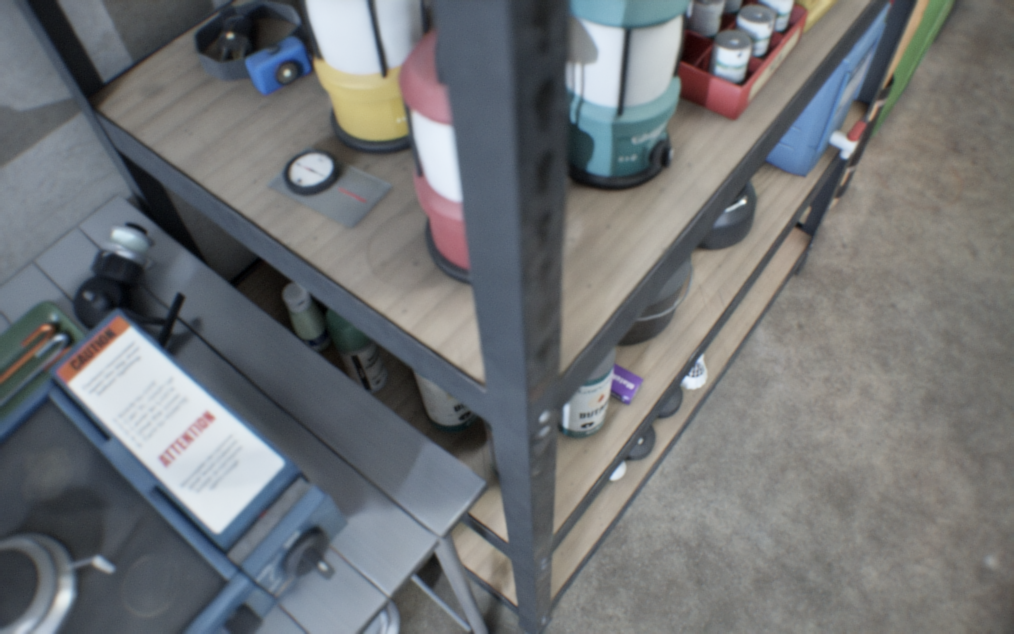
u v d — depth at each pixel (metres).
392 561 0.576
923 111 1.916
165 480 0.520
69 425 0.571
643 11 0.479
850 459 1.372
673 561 1.281
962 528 1.283
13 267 0.781
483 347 0.453
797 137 1.093
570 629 1.223
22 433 0.568
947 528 1.285
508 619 1.236
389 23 0.552
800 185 1.139
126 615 0.486
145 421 0.548
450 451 0.911
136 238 0.710
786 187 1.138
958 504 1.309
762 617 1.218
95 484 0.542
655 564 1.280
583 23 0.503
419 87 0.436
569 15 0.266
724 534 1.304
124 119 0.699
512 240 0.339
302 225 0.609
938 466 1.354
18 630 0.460
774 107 0.673
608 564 1.284
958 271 1.611
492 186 0.318
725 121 0.663
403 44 0.577
